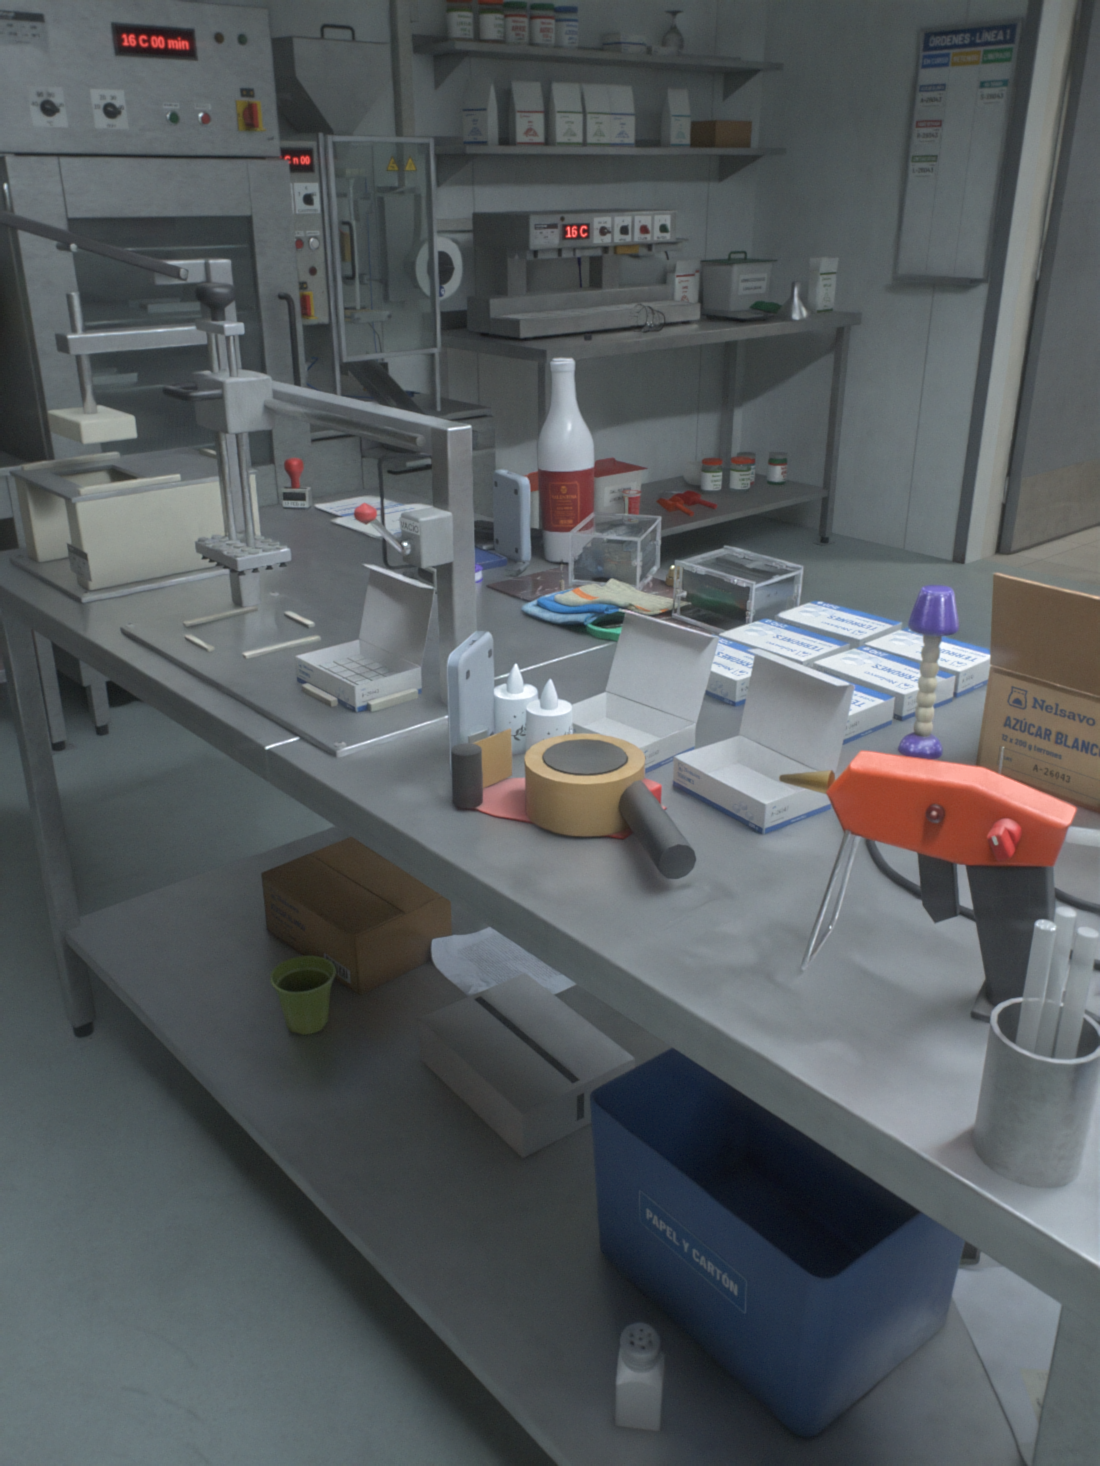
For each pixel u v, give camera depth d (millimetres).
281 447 3437
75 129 2919
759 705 1210
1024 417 4801
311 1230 1831
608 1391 1337
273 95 3188
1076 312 4775
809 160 4972
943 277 4655
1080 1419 753
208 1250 1799
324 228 3552
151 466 1862
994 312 4550
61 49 2855
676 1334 1401
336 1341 1660
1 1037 2242
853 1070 821
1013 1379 1349
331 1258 1784
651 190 4843
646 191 4829
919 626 1205
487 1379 1361
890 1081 811
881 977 915
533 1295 1448
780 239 5164
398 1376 1612
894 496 5068
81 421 1715
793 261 5144
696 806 1161
